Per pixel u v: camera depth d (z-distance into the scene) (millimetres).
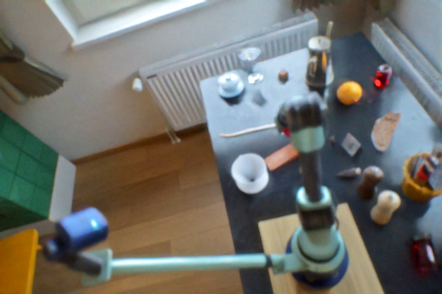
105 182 2226
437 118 1196
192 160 2141
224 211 1873
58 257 495
